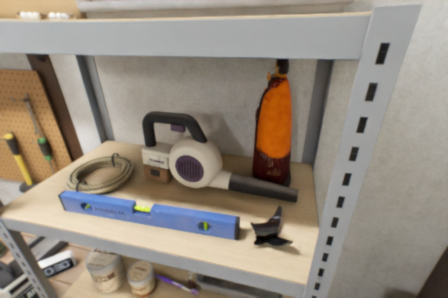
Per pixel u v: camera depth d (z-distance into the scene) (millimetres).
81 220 579
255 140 666
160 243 515
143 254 517
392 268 910
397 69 240
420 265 871
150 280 815
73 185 657
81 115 956
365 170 297
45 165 1126
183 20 273
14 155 1095
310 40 250
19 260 683
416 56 590
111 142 955
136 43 300
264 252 490
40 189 692
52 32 323
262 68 694
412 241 833
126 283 879
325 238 364
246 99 750
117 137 961
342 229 348
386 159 724
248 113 770
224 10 326
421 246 833
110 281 831
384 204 795
